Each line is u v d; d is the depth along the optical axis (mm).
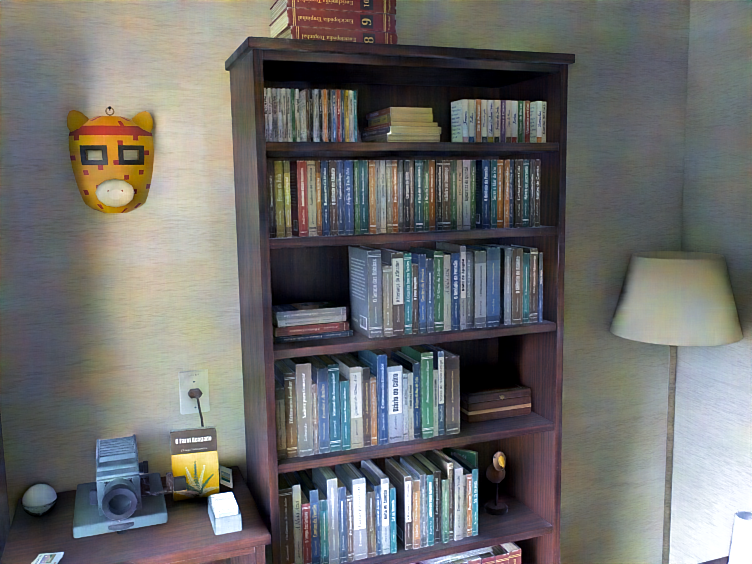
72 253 1809
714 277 2065
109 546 1560
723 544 2386
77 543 1576
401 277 1801
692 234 2430
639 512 2556
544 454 2035
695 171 2400
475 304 1880
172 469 1771
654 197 2418
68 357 1834
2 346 1778
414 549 1900
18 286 1775
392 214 1777
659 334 2068
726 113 2266
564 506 2437
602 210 2351
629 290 2173
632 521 2550
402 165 1770
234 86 1818
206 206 1910
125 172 1775
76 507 1664
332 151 1677
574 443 2421
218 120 1895
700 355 2429
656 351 2498
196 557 1548
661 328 2067
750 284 2221
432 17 2069
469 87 2108
